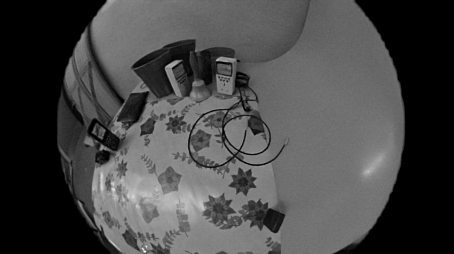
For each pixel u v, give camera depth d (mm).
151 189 175
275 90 390
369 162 105
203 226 145
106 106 715
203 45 533
